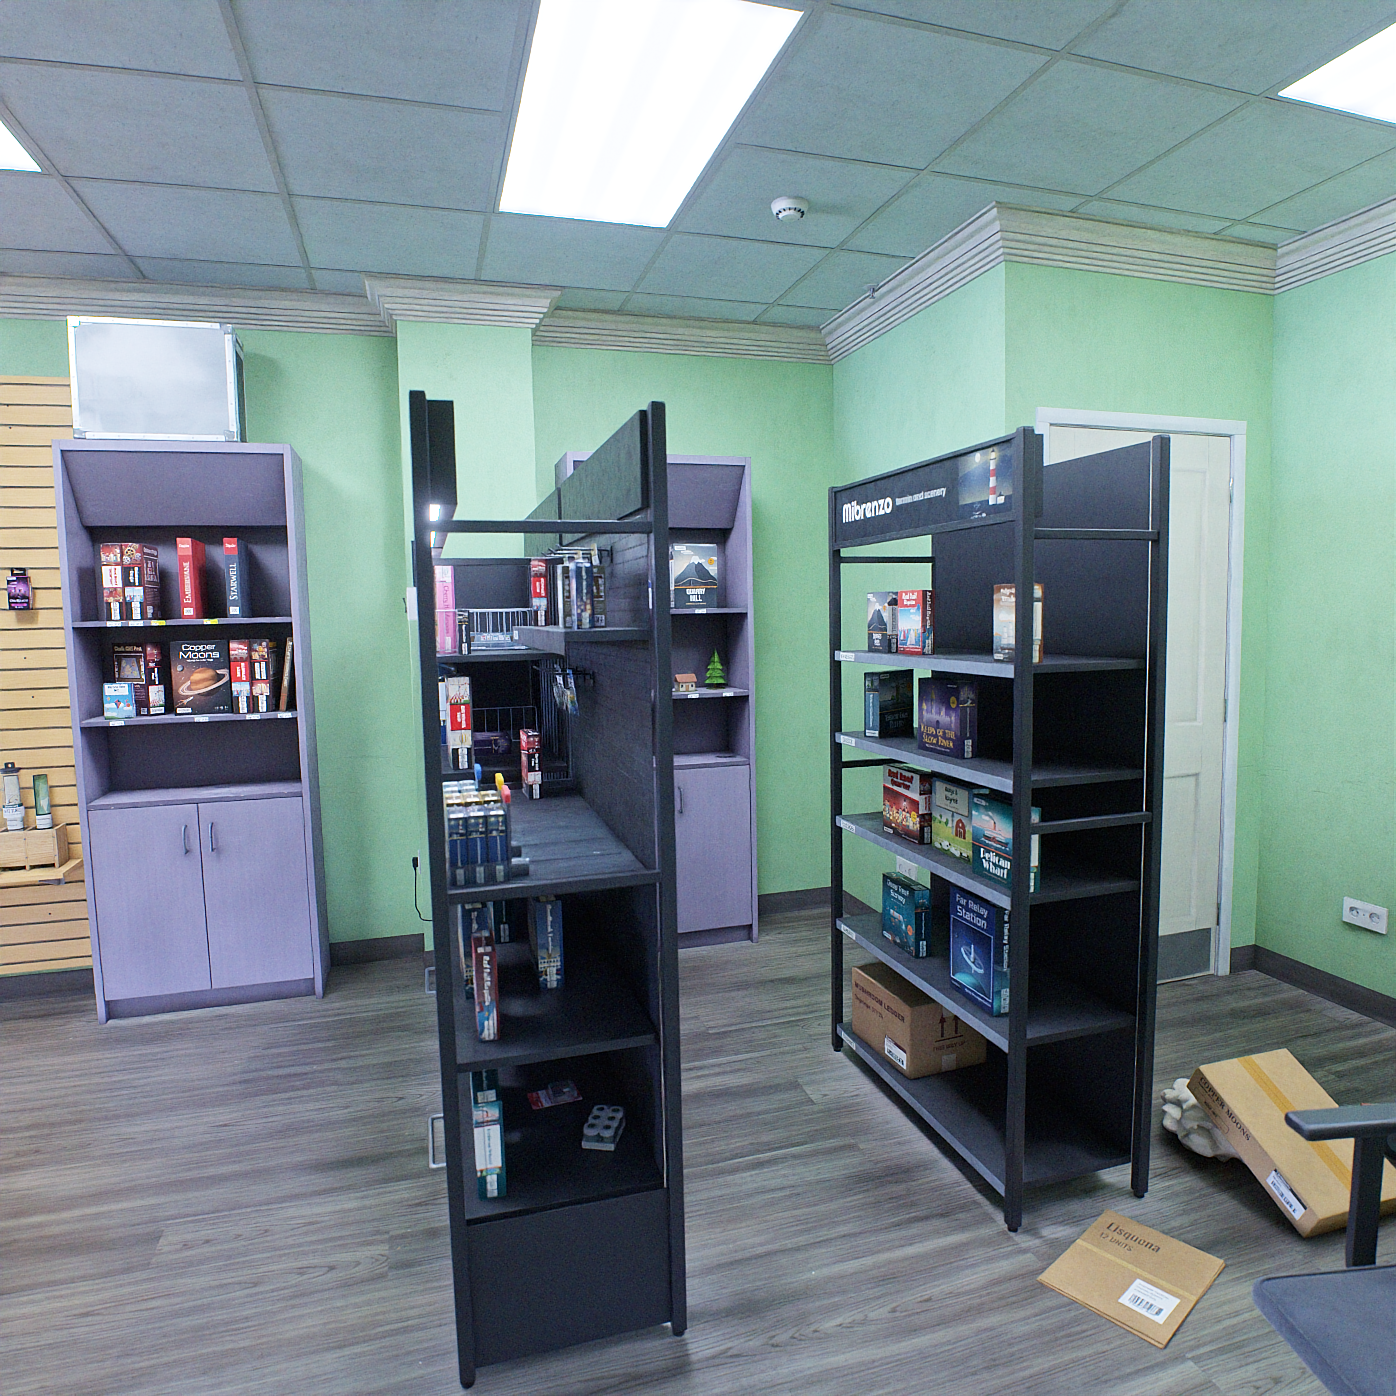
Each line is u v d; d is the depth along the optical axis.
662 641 1.688
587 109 2.301
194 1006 3.404
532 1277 1.721
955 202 2.868
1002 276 3.033
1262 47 2.044
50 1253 2.058
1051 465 2.401
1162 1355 1.724
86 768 3.232
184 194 2.678
